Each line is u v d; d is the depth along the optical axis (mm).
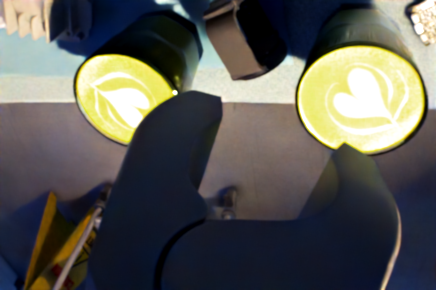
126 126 321
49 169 2077
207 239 98
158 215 100
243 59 287
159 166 114
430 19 287
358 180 139
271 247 100
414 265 1837
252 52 285
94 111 319
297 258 100
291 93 372
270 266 96
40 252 1956
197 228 99
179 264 90
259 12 324
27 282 1784
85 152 1907
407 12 293
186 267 90
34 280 1843
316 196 153
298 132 1520
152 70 280
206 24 284
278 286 91
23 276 3210
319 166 1597
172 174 112
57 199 2240
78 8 358
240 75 297
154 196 104
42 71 429
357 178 140
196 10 341
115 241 90
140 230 94
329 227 111
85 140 1853
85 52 398
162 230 96
